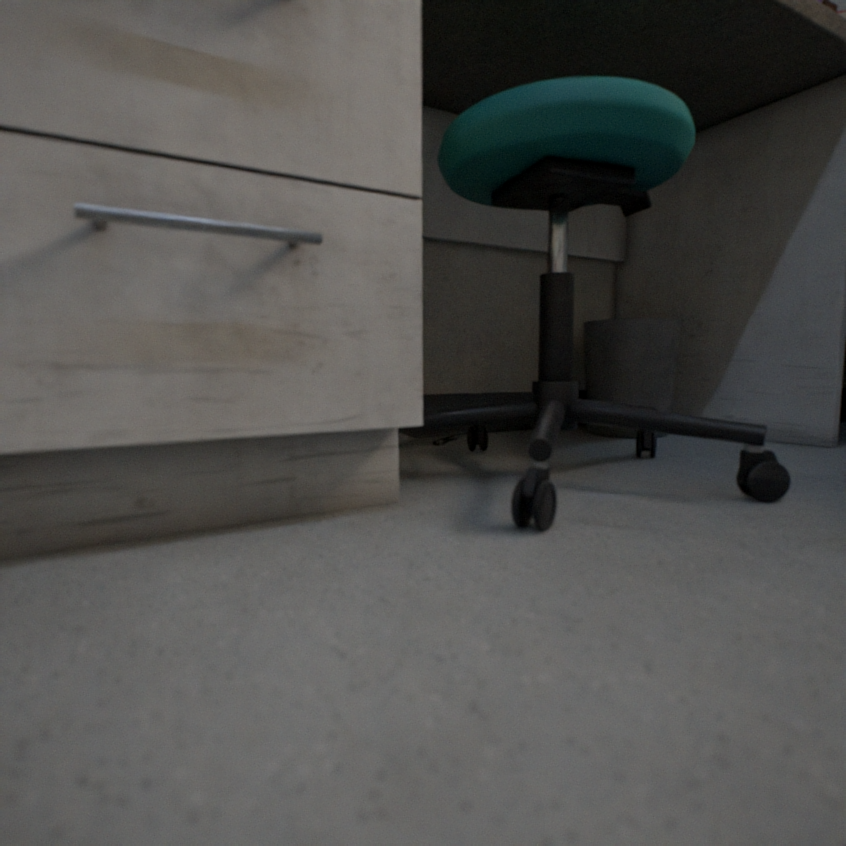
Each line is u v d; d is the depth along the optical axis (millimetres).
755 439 673
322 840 199
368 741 252
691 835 201
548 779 228
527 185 747
